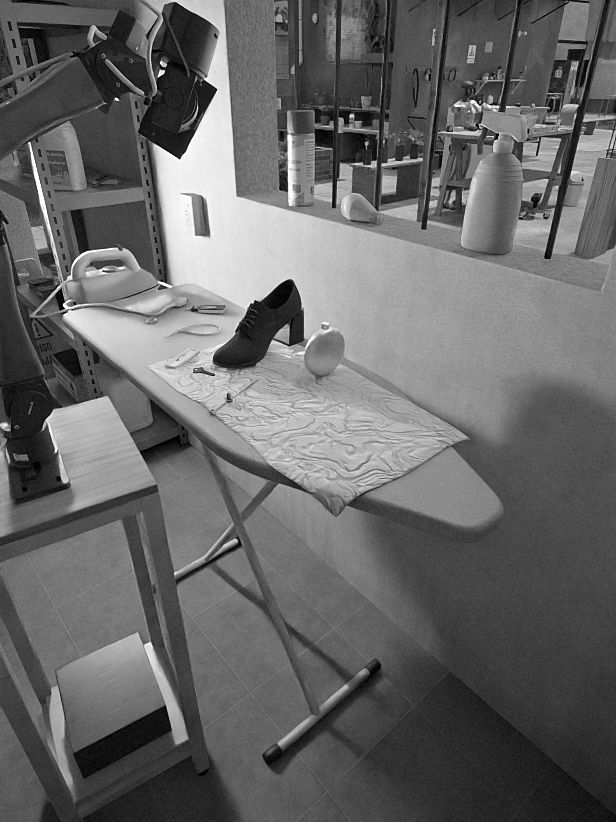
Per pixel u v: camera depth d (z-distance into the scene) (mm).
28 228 3706
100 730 1098
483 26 9258
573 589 1068
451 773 1259
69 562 1803
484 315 1012
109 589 1708
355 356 1335
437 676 1461
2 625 1597
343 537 1665
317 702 1401
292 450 854
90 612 1635
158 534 859
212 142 1492
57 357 2581
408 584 1487
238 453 851
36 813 1191
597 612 1043
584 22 22406
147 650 1362
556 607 1116
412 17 8213
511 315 970
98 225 2345
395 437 885
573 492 995
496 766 1271
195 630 1582
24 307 2474
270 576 1752
